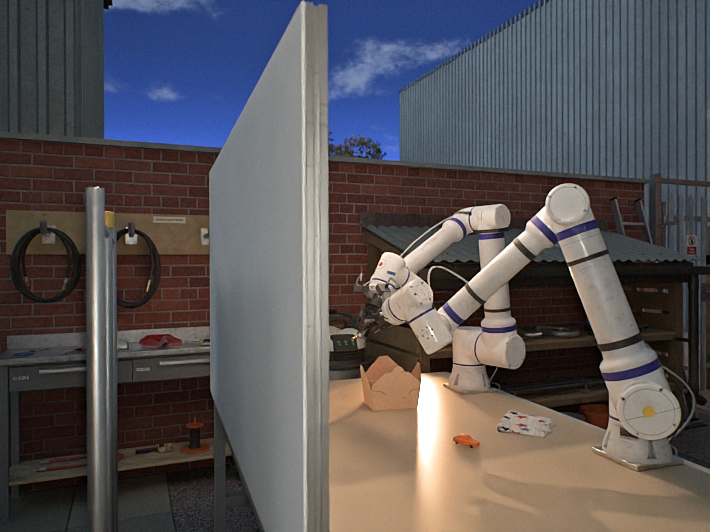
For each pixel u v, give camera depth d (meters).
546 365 4.815
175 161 3.639
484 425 2.124
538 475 1.628
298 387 0.972
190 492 3.303
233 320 1.840
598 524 1.324
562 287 4.881
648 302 4.600
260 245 1.335
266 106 1.251
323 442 0.951
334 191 4.061
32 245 3.306
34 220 3.310
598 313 1.585
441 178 4.412
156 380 3.594
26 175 3.311
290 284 1.028
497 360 2.508
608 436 1.781
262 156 1.303
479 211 2.511
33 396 3.327
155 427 3.596
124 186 3.517
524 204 4.720
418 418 2.222
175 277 3.638
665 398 1.499
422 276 3.304
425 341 1.775
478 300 1.852
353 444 1.909
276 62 1.141
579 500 1.457
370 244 4.120
